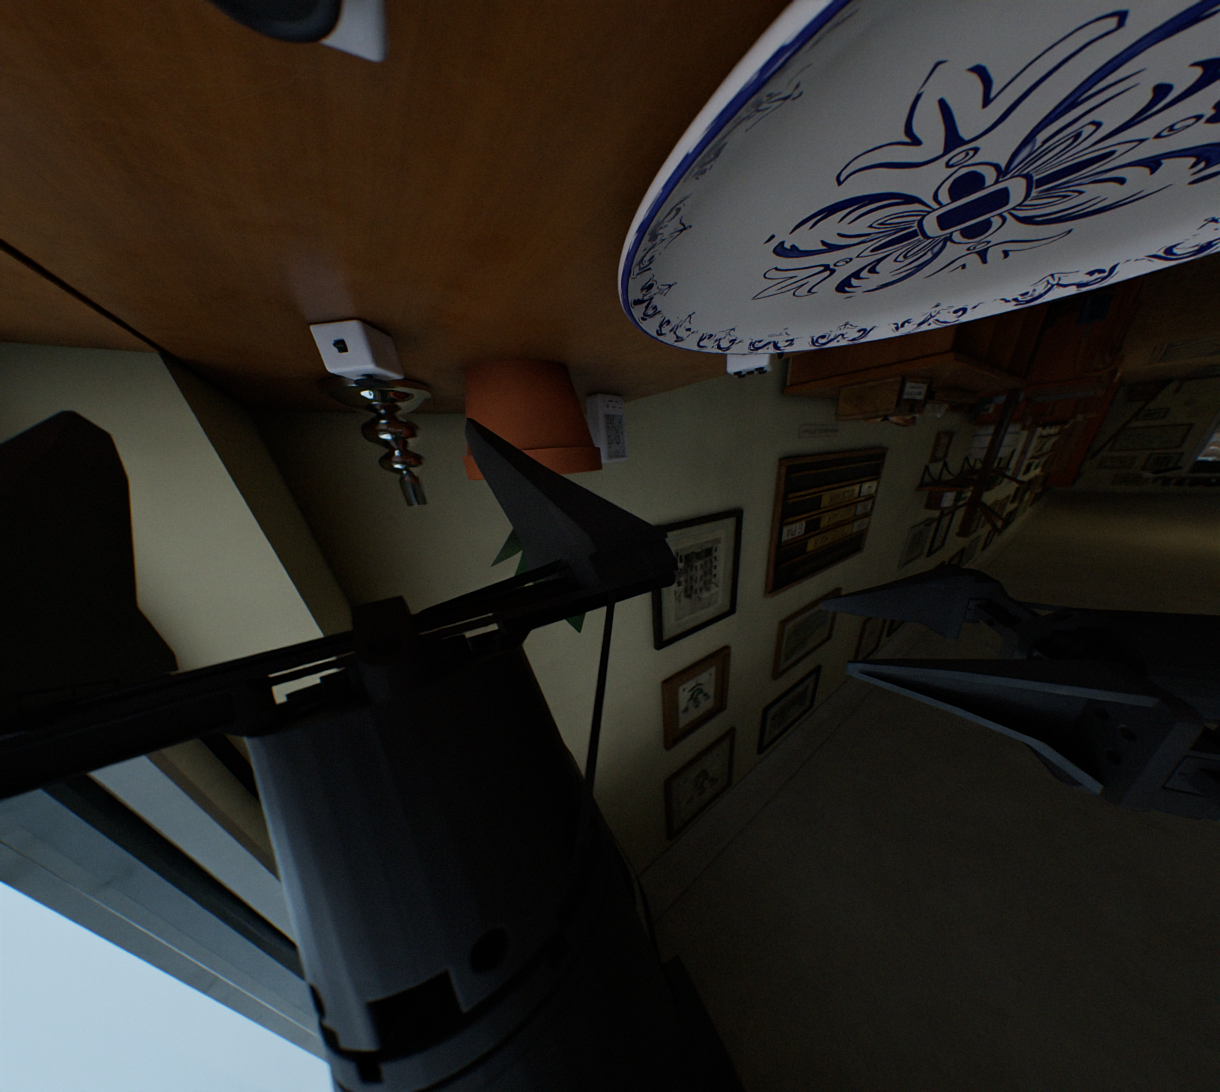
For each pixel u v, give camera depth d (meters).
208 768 0.287
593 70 0.080
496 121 0.090
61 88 0.076
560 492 0.097
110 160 0.093
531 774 0.066
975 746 2.053
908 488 2.061
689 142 0.080
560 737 0.083
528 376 0.296
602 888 0.067
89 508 0.070
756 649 1.484
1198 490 8.212
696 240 0.132
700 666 1.206
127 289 0.152
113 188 0.101
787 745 2.098
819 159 0.101
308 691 0.089
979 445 2.324
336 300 0.174
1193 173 0.118
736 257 0.149
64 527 0.065
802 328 0.237
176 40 0.069
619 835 1.270
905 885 1.440
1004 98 0.086
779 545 1.275
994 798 1.755
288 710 0.072
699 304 0.190
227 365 0.255
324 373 0.292
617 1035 0.056
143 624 0.080
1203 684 0.127
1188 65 0.082
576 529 0.090
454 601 0.110
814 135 0.092
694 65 0.081
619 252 0.152
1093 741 0.123
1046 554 5.058
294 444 0.454
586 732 0.982
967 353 0.919
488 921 0.052
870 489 1.636
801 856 1.568
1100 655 0.149
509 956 0.052
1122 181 0.119
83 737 0.060
